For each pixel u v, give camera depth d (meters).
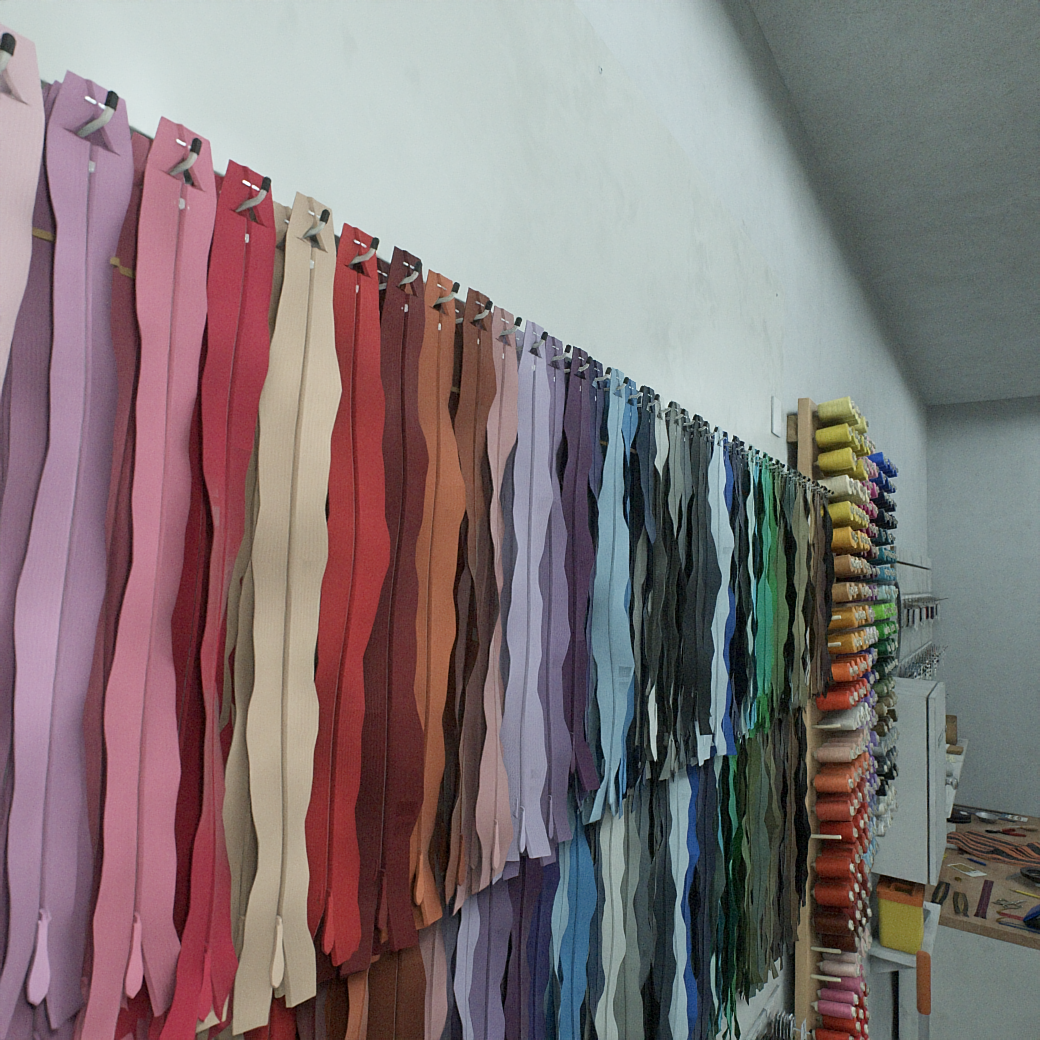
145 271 0.222
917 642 2.785
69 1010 0.204
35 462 0.206
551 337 0.428
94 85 0.212
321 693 0.285
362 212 0.389
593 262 0.609
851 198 1.602
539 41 0.542
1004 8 1.063
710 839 0.729
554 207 0.557
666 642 0.588
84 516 0.210
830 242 1.550
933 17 1.084
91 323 0.211
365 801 0.303
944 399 3.309
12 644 0.198
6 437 0.203
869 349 1.986
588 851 0.518
